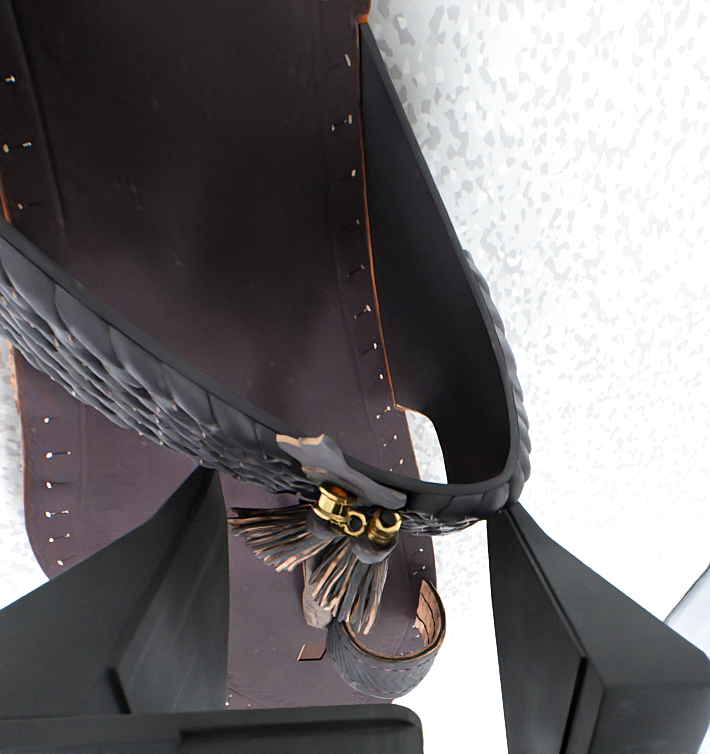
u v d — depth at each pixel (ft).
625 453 0.755
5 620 0.312
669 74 0.536
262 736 0.280
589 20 0.497
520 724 0.470
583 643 0.352
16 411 0.517
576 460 0.735
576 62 0.508
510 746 0.502
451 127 0.502
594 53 0.509
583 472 0.750
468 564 0.774
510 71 0.496
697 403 0.749
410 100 0.484
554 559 0.422
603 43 0.508
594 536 0.824
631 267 0.618
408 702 0.902
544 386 0.660
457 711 0.958
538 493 0.744
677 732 0.357
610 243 0.597
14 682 0.282
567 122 0.528
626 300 0.636
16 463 0.539
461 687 0.924
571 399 0.681
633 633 0.366
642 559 0.889
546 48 0.496
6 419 0.518
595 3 0.492
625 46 0.514
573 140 0.537
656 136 0.559
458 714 0.964
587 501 0.781
